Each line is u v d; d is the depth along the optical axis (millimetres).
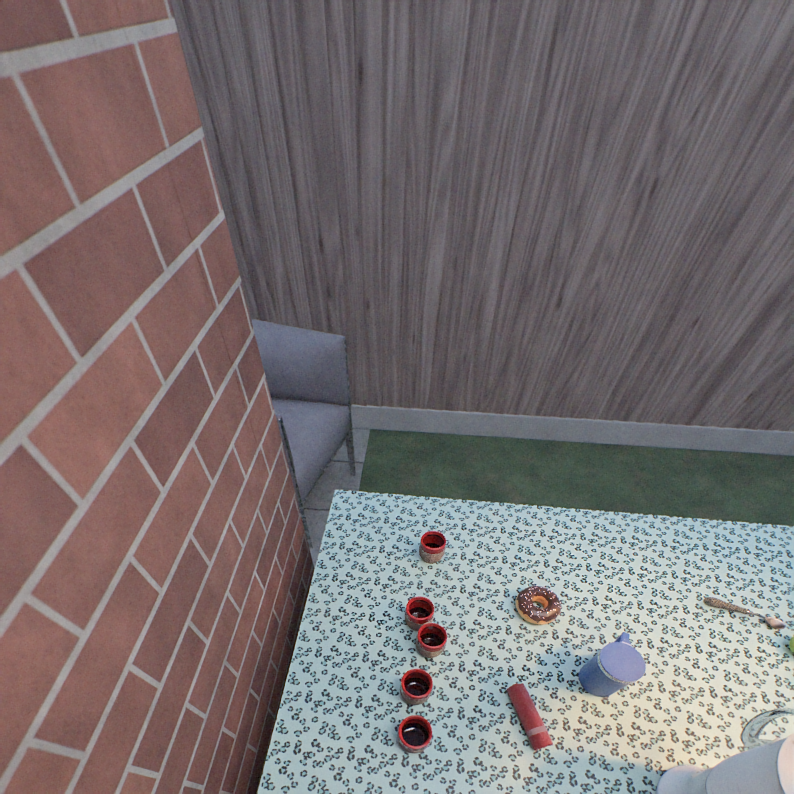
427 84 1363
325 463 1860
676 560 965
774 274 1707
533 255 1731
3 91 275
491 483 2282
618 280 1774
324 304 1963
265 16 1277
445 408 2381
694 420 2292
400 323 2012
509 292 1852
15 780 329
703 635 859
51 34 304
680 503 2207
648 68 1295
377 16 1257
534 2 1216
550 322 1945
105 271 374
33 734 341
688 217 1584
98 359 375
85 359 360
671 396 2191
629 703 779
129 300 407
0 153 276
